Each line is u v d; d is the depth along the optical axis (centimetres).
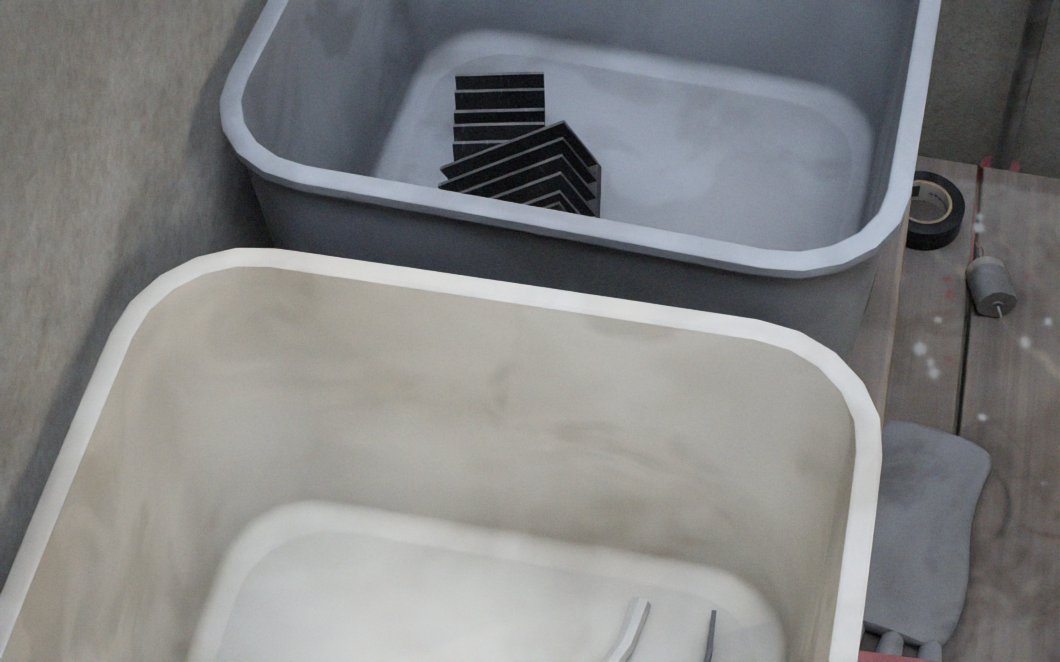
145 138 42.9
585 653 47.2
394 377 44.6
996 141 189.2
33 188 37.2
